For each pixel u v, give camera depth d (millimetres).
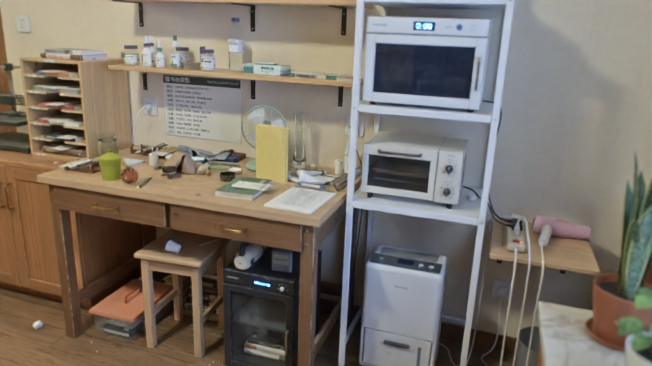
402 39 1728
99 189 1976
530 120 2024
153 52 2419
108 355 2173
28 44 2724
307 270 1799
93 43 2590
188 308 2490
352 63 2193
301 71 2189
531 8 1923
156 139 2617
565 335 1453
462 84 1995
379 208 1895
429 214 1840
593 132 1963
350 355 2235
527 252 1816
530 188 2090
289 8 2220
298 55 2261
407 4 1811
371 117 2227
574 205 2053
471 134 2111
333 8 2159
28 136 2726
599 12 1856
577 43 1904
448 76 2004
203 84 2444
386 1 1700
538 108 2004
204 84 2442
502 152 2089
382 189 1925
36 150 2497
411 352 2024
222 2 2103
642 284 1401
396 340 2032
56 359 2135
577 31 1894
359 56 1774
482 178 2142
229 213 1828
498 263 2213
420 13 2053
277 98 2346
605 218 2028
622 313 1355
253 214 1782
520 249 1809
